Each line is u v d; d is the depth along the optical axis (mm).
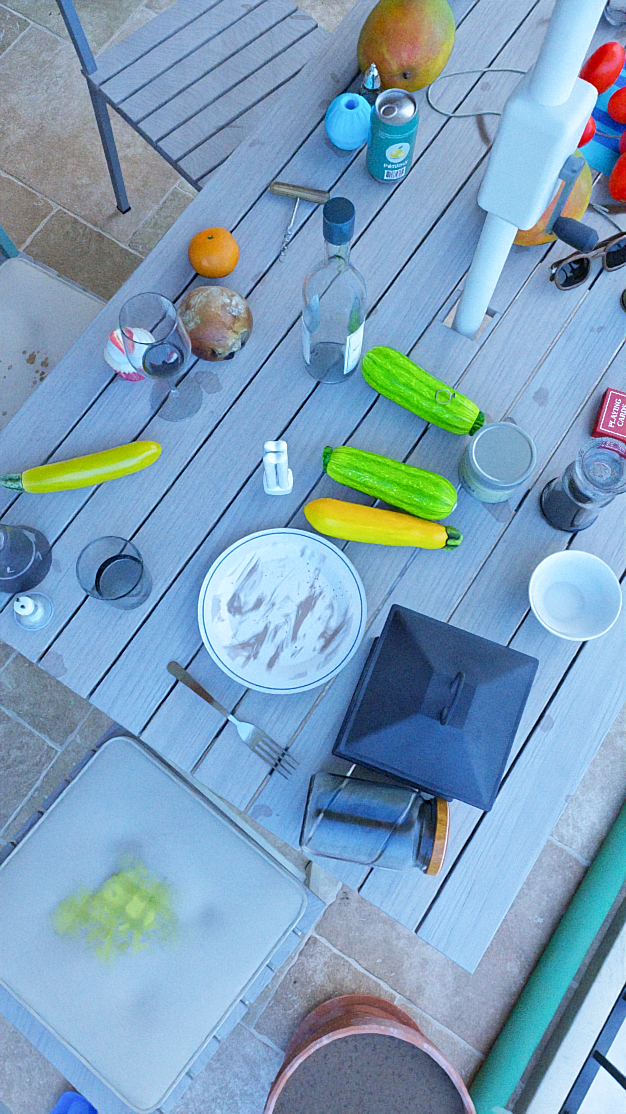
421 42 1090
